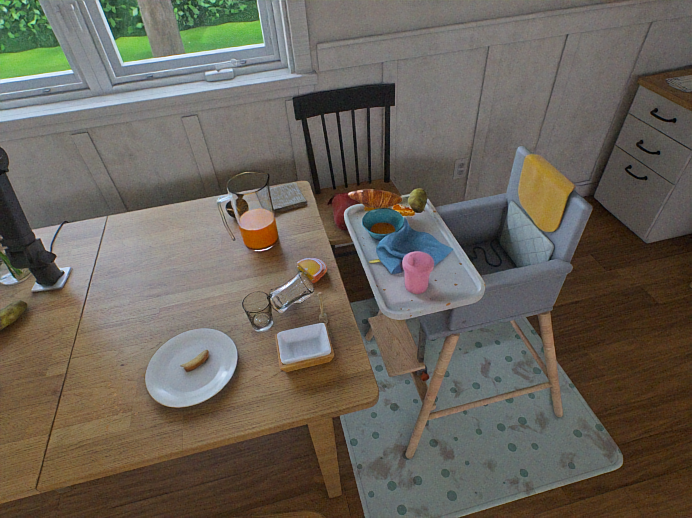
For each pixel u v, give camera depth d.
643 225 2.201
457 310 1.191
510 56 1.915
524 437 1.590
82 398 0.968
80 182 1.833
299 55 1.687
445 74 1.899
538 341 1.887
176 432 0.897
